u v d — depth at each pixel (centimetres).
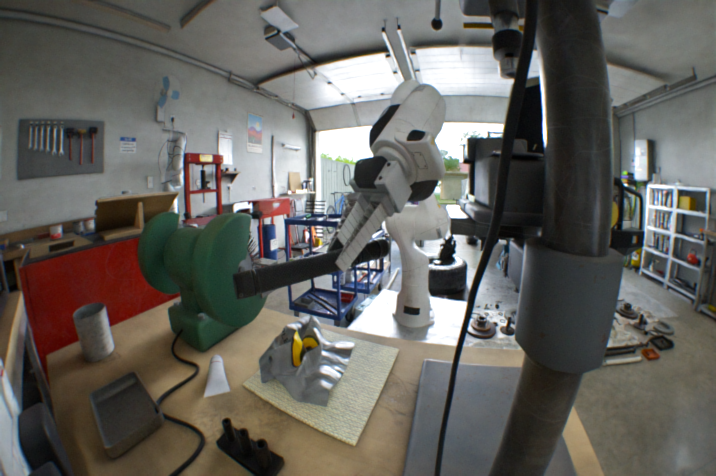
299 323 49.6
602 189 9.0
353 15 227.1
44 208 102.1
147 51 192.5
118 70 162.6
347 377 41.1
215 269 37.2
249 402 33.9
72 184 131.2
